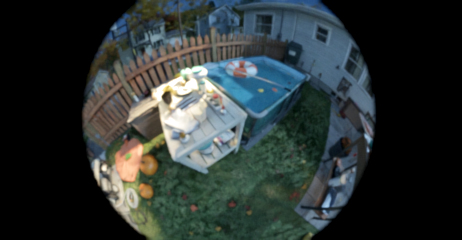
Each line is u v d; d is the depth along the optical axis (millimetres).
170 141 436
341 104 1651
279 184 827
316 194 584
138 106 917
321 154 974
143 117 908
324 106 1745
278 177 888
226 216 614
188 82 834
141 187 580
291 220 449
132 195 510
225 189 837
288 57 2672
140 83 1052
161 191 710
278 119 1472
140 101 989
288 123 1422
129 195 482
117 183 494
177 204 646
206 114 561
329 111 1609
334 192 331
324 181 666
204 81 635
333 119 1446
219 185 868
